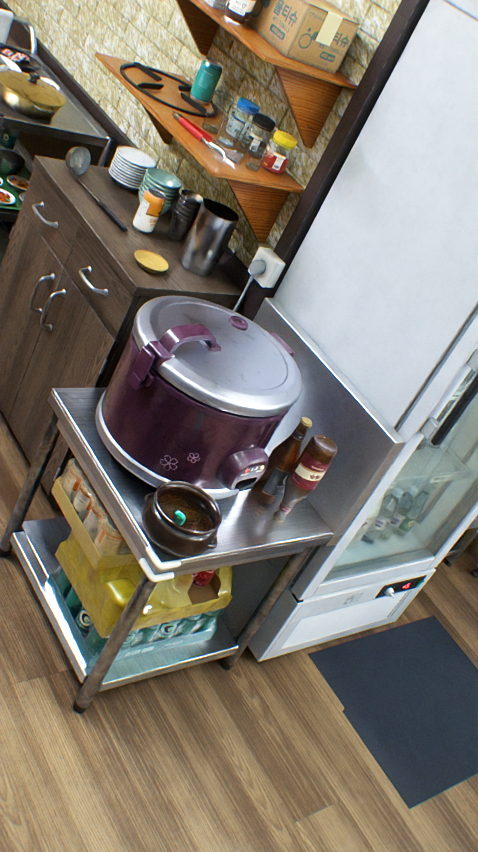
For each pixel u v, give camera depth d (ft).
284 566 7.824
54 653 7.807
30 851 6.364
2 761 6.809
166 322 6.747
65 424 7.295
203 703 8.088
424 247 6.986
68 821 6.663
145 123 9.741
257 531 7.127
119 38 10.110
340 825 7.691
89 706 7.537
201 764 7.567
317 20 6.914
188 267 8.309
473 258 6.652
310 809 7.687
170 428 6.519
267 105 8.274
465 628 10.682
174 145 9.399
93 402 7.532
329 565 8.003
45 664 7.676
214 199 8.902
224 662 8.479
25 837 6.428
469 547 12.155
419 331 7.048
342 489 7.470
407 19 6.943
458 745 9.071
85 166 9.045
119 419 6.769
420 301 7.032
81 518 7.339
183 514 5.929
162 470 6.708
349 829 7.699
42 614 8.086
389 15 7.197
